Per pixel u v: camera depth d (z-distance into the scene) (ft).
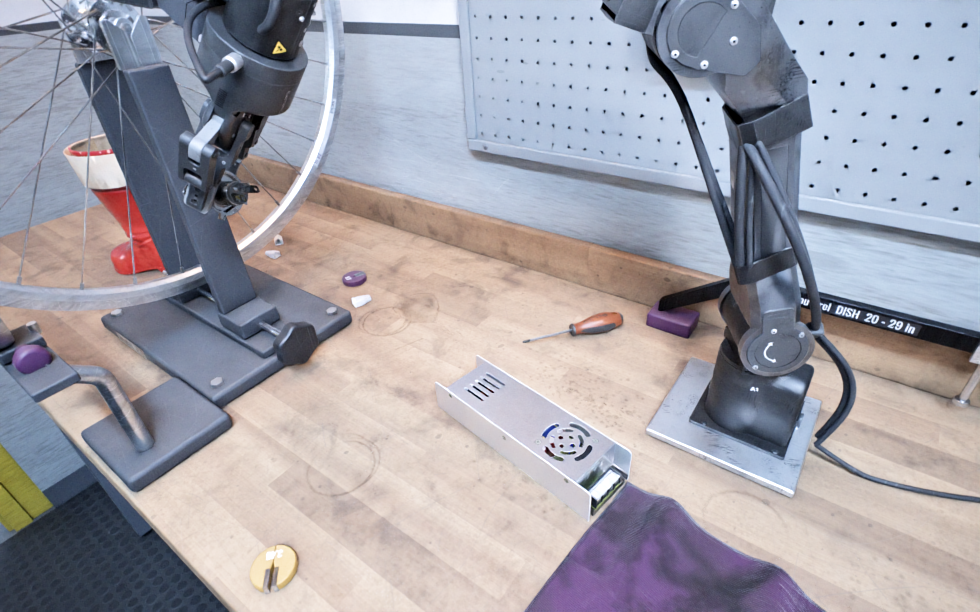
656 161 2.234
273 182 4.035
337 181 3.540
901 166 1.704
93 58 1.770
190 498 1.763
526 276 2.822
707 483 1.700
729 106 1.314
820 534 1.537
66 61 4.332
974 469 1.688
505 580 1.477
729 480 1.705
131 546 4.898
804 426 1.831
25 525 5.136
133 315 2.584
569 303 2.589
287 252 3.208
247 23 1.235
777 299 1.474
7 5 3.960
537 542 1.565
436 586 1.473
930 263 1.828
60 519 5.184
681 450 1.815
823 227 1.974
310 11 1.274
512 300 2.639
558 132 2.387
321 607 1.443
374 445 1.909
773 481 1.656
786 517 1.587
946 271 1.812
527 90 2.377
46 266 3.232
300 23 1.274
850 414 1.906
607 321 2.332
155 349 2.343
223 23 1.270
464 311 2.582
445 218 3.081
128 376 2.311
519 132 2.511
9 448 4.823
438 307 2.623
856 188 1.807
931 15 1.496
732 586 1.417
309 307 2.556
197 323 2.496
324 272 2.979
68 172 4.564
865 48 1.616
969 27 1.463
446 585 1.474
